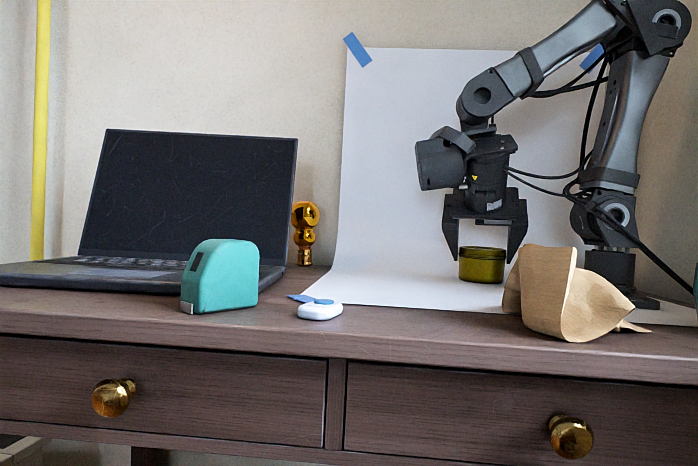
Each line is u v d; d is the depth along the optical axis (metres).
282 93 0.910
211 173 0.727
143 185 0.721
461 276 0.743
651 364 0.335
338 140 0.905
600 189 0.612
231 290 0.405
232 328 0.359
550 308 0.366
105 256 0.689
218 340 0.361
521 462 0.383
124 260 0.637
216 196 0.716
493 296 0.585
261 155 0.737
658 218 0.776
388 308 0.467
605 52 0.663
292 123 0.911
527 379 0.380
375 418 0.391
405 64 0.870
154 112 0.933
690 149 0.703
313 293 0.531
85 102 0.944
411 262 0.842
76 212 0.955
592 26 0.600
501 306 0.510
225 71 0.918
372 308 0.462
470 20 0.875
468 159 0.634
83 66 0.942
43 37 0.879
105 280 0.468
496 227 0.868
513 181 0.862
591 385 0.376
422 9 0.882
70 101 0.947
